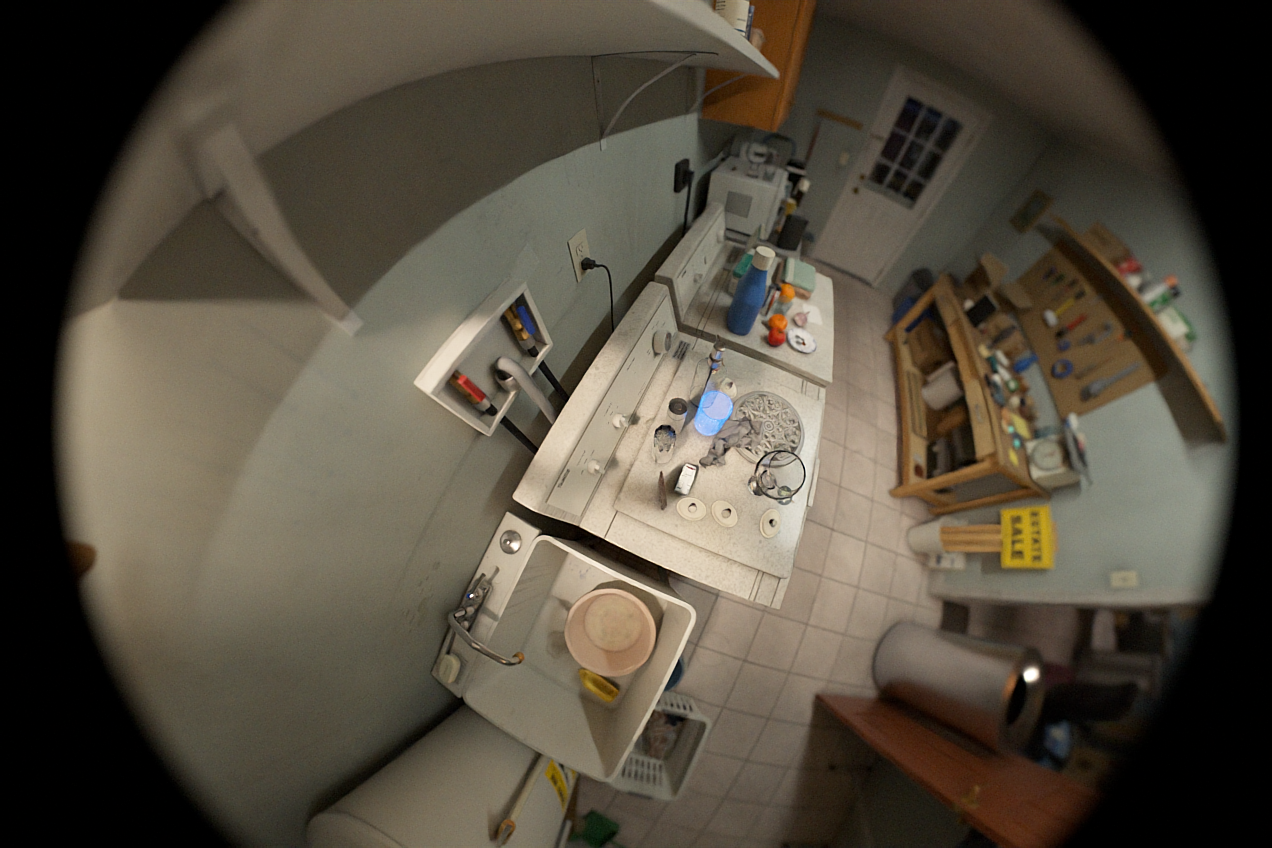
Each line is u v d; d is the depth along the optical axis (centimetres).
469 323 34.3
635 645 74.2
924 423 144.5
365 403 24.2
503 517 65.7
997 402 79.0
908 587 119.8
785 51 38.0
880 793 53.7
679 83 47.8
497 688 54.1
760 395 68.7
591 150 39.4
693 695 105.5
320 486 20.1
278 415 14.2
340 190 12.1
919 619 109.5
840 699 91.5
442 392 31.6
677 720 96.9
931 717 55.3
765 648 114.6
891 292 232.7
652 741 86.8
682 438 66.2
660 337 67.9
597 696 67.6
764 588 53.2
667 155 65.8
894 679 83.4
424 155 17.3
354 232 15.5
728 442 56.7
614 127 40.3
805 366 78.5
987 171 83.1
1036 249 69.6
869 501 145.8
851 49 73.4
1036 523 60.6
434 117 15.3
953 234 143.0
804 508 58.3
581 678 67.8
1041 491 59.7
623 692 68.4
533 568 65.6
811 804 65.1
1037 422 74.4
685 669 96.8
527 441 58.0
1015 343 84.6
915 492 127.7
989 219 108.8
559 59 21.1
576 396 54.6
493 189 27.8
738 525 57.3
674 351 80.4
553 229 43.1
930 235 159.2
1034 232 68.2
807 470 62.2
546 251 44.5
